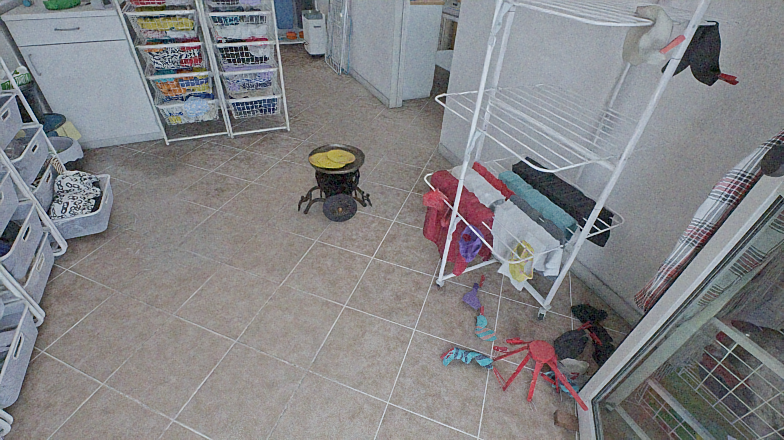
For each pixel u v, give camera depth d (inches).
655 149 50.52
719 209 29.33
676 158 48.26
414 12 117.86
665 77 34.62
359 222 77.39
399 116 123.85
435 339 55.93
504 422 46.66
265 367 50.68
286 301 59.94
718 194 28.78
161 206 77.71
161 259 65.56
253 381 48.99
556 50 61.52
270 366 50.85
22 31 74.18
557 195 58.54
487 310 60.92
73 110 86.72
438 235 65.13
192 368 49.83
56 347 50.74
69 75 82.30
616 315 61.54
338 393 48.45
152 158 93.15
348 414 46.38
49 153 67.54
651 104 36.41
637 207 54.93
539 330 58.30
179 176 87.25
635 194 54.75
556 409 48.32
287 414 45.90
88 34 79.43
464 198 55.96
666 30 29.91
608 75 54.24
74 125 88.67
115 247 67.20
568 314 61.18
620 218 57.97
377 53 128.14
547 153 68.74
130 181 84.43
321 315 58.18
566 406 48.71
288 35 184.43
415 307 60.56
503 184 59.14
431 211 63.58
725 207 28.99
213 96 102.63
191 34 87.76
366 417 46.22
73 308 56.08
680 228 49.84
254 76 98.50
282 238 72.00
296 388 48.62
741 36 38.98
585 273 66.42
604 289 63.35
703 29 35.94
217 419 44.83
